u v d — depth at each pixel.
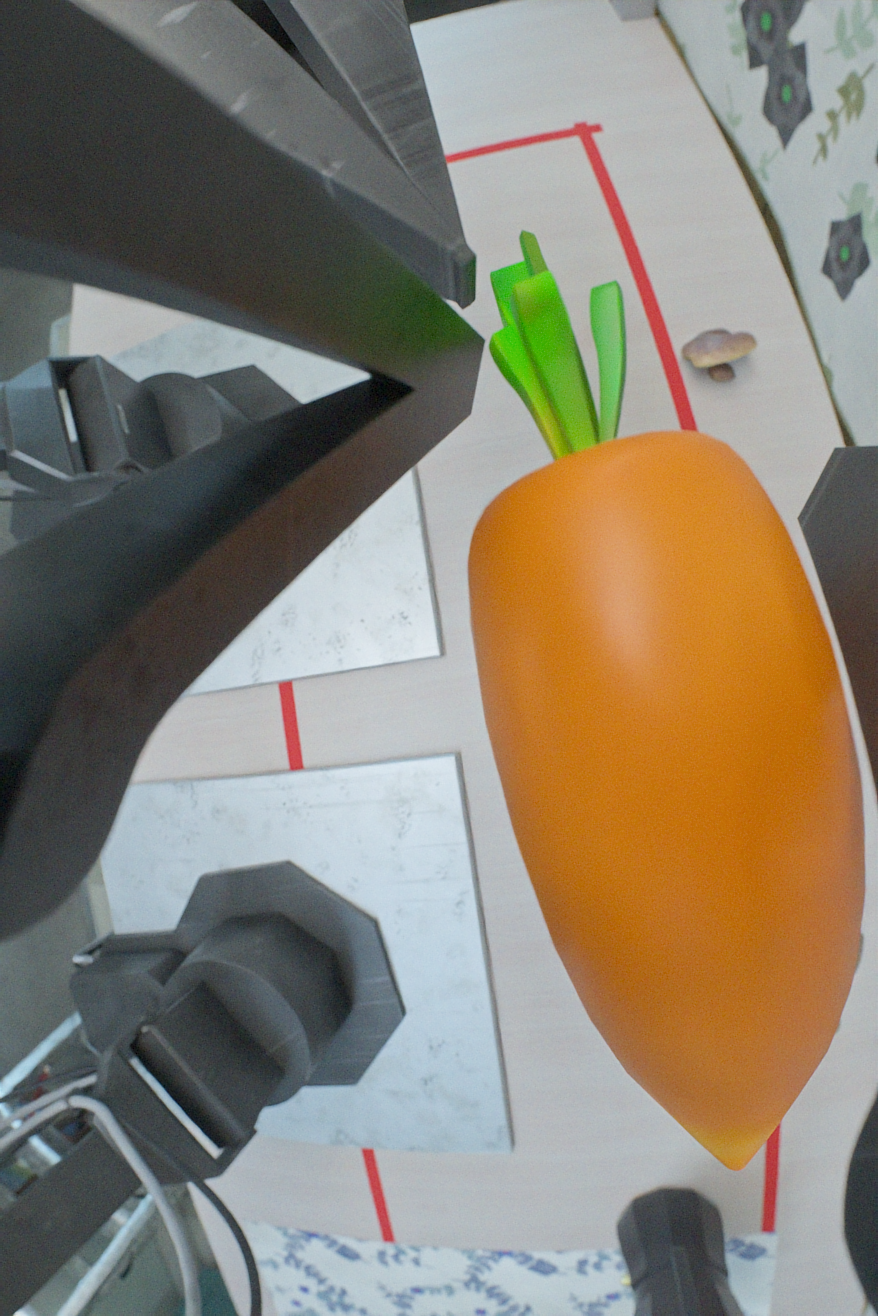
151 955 0.402
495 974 0.378
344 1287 0.389
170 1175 0.219
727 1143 0.054
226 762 0.430
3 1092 0.796
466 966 0.371
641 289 0.374
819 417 0.344
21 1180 1.065
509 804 0.056
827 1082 0.318
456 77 0.415
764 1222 0.317
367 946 0.378
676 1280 0.234
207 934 0.406
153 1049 0.268
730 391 0.359
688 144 0.368
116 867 0.437
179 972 0.330
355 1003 0.378
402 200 0.051
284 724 0.420
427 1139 0.370
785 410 0.350
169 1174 0.219
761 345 0.354
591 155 0.385
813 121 0.261
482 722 0.388
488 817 0.385
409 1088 0.375
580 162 0.387
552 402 0.055
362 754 0.406
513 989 0.375
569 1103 0.360
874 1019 0.314
